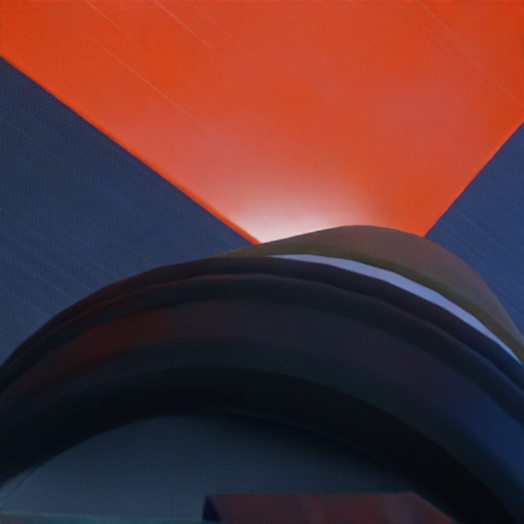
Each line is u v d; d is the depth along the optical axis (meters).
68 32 0.297
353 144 0.327
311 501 0.057
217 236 1.289
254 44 0.309
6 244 1.234
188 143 0.315
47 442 0.081
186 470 0.082
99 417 0.080
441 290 0.108
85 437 0.081
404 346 0.083
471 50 0.325
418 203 0.338
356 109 0.323
